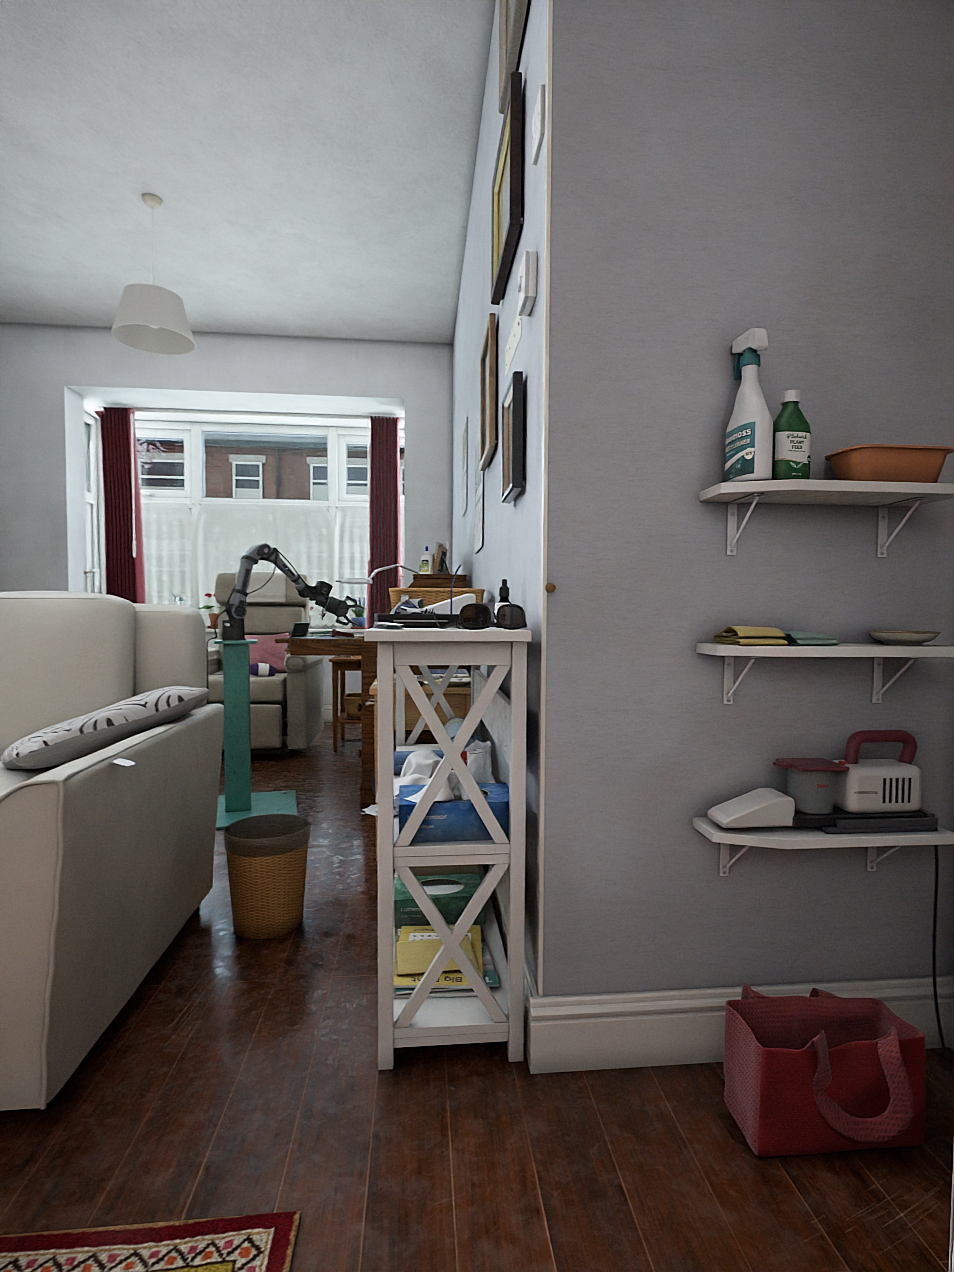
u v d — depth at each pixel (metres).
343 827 2.630
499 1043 1.314
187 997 1.464
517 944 1.250
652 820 1.247
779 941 1.284
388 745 1.208
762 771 1.265
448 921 1.646
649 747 1.240
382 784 1.210
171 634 1.788
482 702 1.229
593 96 1.175
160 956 1.638
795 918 1.285
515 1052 1.259
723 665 1.247
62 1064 1.107
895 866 1.301
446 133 2.551
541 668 1.217
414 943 1.499
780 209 1.218
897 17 1.223
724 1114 1.131
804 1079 1.032
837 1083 1.031
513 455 1.400
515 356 1.563
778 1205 0.957
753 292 1.220
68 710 1.661
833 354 1.241
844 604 1.266
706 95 1.195
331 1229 0.916
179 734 1.548
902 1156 1.045
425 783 1.547
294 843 1.744
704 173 1.201
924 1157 1.044
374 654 2.830
